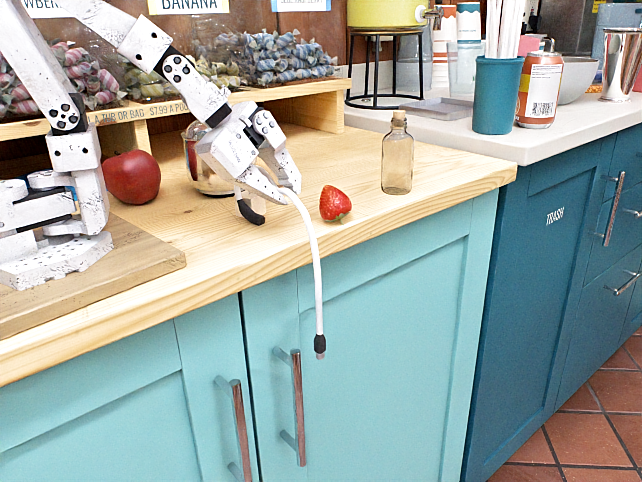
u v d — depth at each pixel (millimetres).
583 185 1010
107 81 643
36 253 416
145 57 382
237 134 437
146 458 498
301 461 586
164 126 983
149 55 383
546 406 1289
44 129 603
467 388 930
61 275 406
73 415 423
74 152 392
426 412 869
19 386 385
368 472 802
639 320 1675
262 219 533
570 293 1138
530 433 1273
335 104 909
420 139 894
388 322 704
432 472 967
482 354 933
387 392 762
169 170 740
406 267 690
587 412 1485
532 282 994
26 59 357
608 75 1055
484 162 741
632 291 1494
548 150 789
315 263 480
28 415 397
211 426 532
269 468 619
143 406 476
